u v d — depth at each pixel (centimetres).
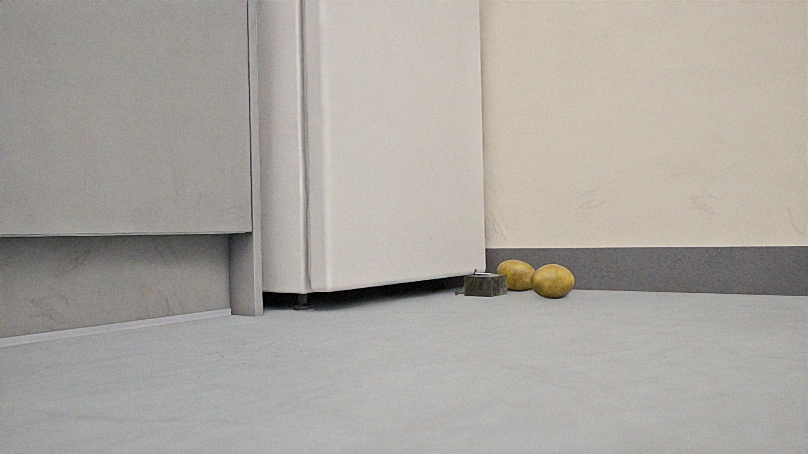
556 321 105.1
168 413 54.9
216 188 114.5
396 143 139.1
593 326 98.7
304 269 125.3
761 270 138.2
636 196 152.6
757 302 124.9
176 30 108.6
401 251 139.7
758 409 52.0
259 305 121.8
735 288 141.0
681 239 147.1
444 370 69.5
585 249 159.5
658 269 149.9
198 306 118.8
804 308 114.3
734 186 140.9
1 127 86.5
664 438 45.4
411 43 144.4
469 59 165.0
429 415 52.4
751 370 66.1
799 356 72.6
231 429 49.9
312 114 123.2
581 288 160.2
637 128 152.3
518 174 169.3
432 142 150.4
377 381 65.0
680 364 69.8
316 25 122.4
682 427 47.8
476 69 167.8
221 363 76.3
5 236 88.6
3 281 92.5
